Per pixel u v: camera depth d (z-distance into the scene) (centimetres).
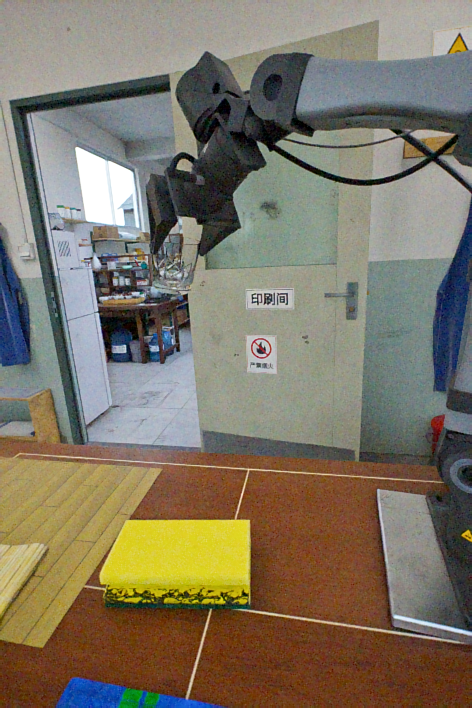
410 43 147.6
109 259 465.3
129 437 256.3
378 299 176.7
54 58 176.2
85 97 180.2
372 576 38.9
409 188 161.5
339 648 32.0
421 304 173.5
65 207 418.0
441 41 145.2
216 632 33.9
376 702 28.0
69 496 55.0
